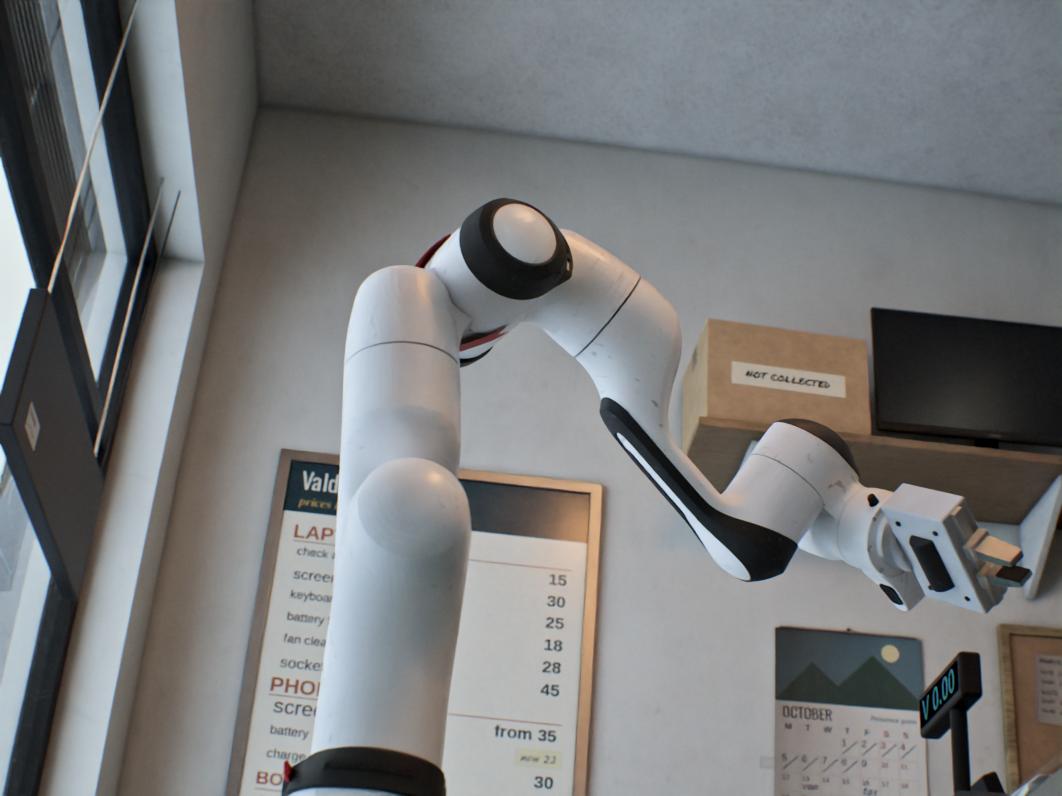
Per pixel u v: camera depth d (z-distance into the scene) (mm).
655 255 3501
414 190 3527
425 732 1270
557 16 3310
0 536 2827
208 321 3263
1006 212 3681
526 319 1608
